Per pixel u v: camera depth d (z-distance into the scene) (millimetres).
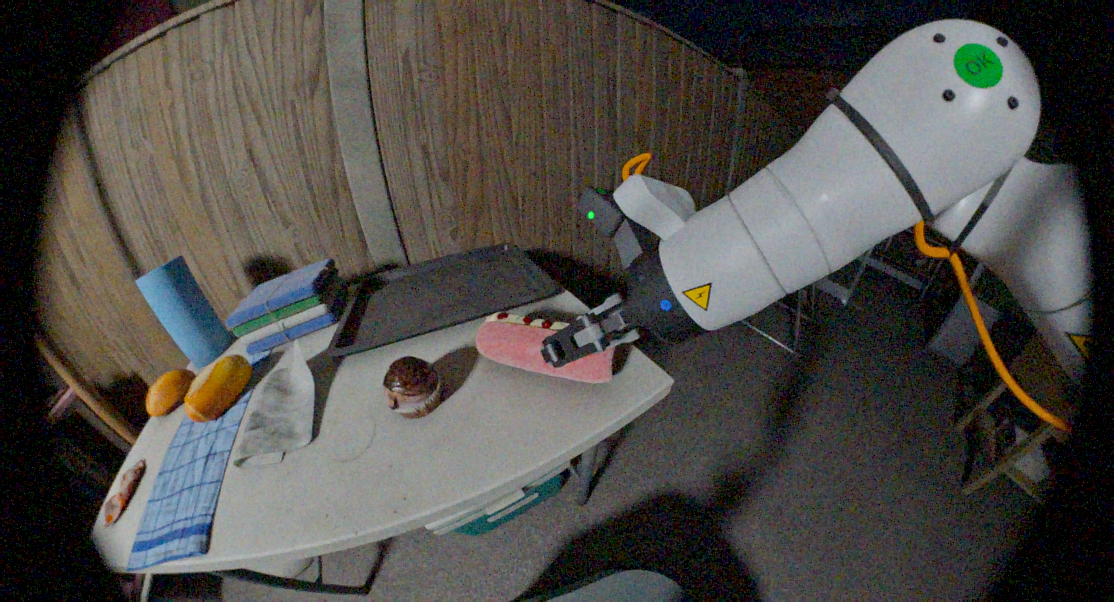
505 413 233
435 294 432
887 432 566
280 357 275
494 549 527
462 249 724
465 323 362
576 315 374
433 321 332
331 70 309
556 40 530
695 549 486
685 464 740
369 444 188
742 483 633
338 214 484
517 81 551
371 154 459
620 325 167
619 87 697
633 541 541
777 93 2739
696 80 830
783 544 415
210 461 104
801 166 75
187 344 187
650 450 807
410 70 411
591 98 684
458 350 312
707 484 661
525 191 734
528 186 732
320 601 254
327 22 240
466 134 568
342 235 511
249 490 106
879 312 1338
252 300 270
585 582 359
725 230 109
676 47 704
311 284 309
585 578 425
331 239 495
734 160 1238
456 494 161
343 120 384
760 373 1051
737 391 983
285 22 185
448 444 200
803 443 691
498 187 686
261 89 236
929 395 588
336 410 215
